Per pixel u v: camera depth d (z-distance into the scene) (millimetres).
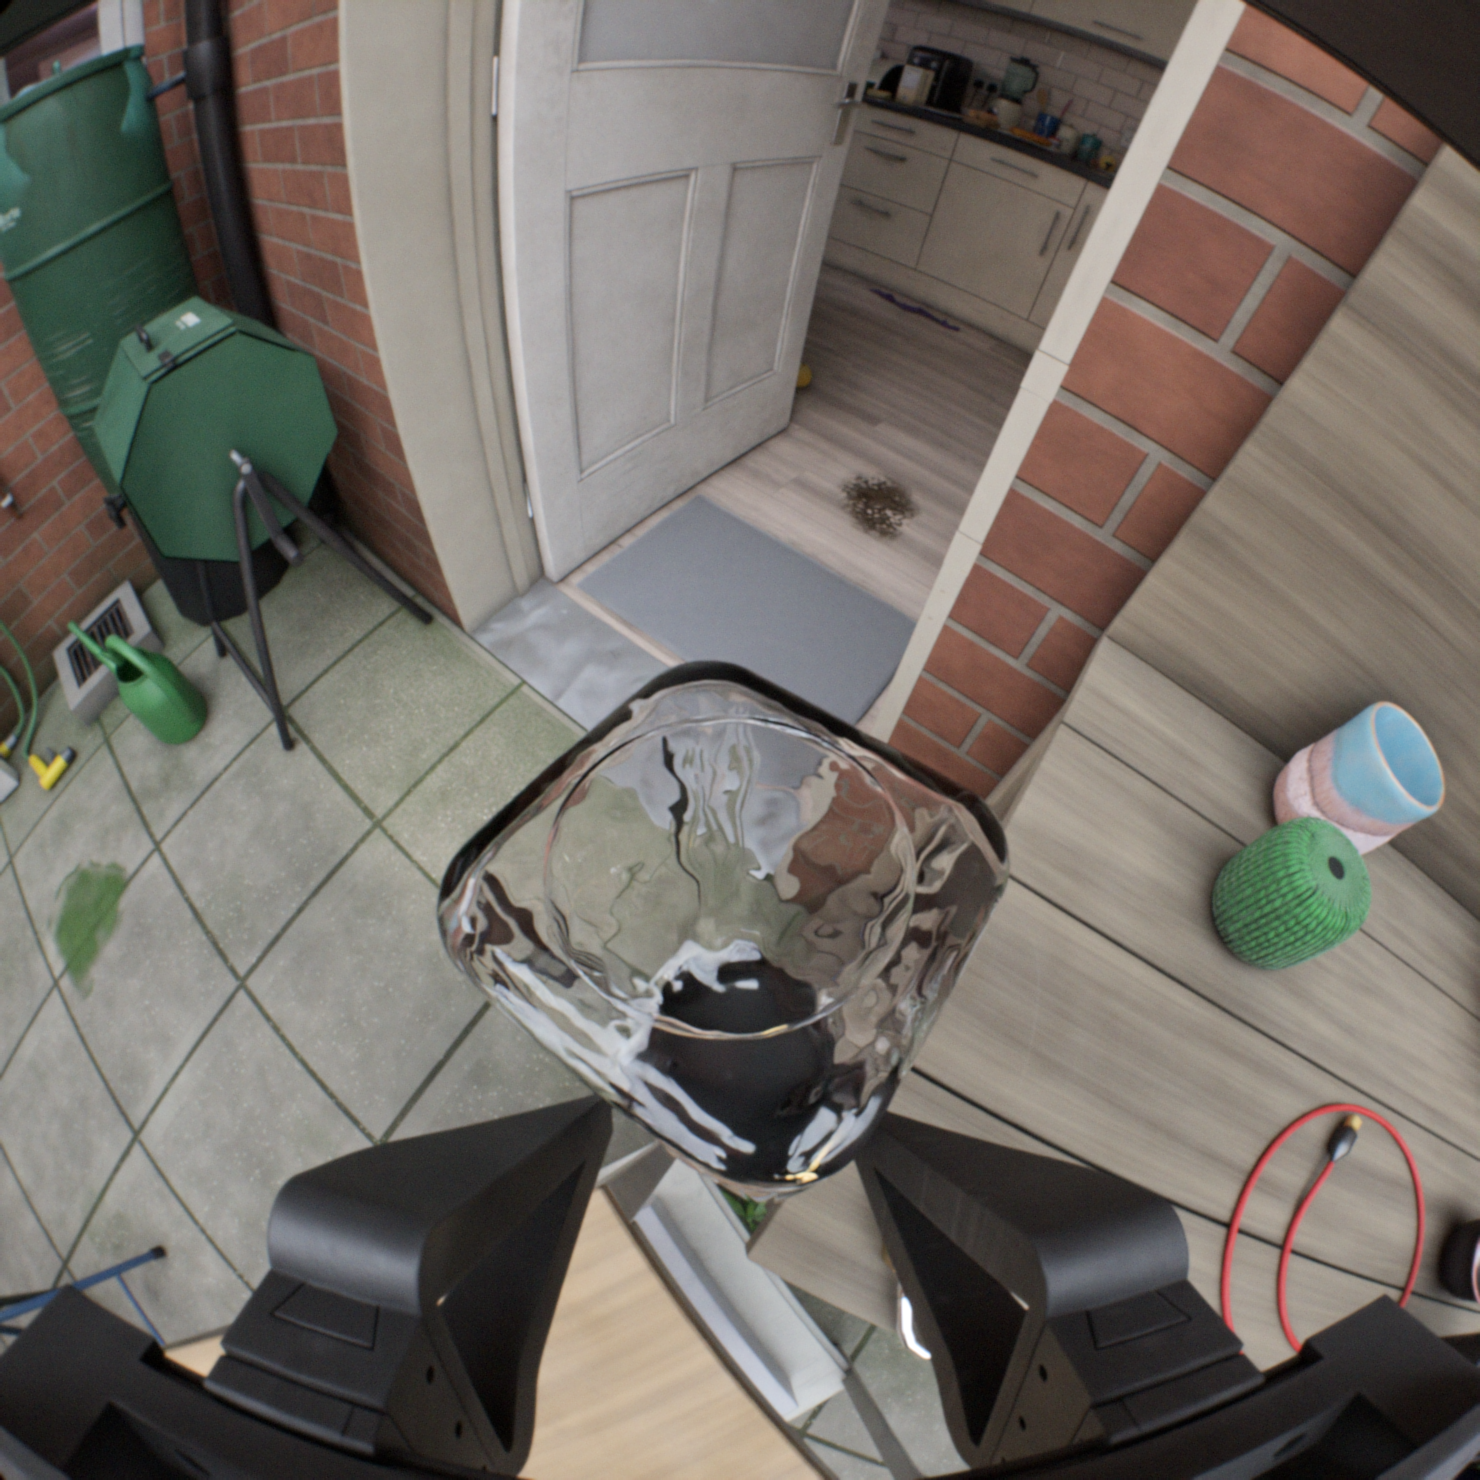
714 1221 720
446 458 909
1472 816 360
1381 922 379
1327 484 289
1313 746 371
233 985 739
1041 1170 79
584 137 649
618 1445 167
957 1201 75
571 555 1341
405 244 577
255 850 867
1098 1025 296
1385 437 253
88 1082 500
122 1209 423
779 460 1775
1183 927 337
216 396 528
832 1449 652
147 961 674
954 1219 75
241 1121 633
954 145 2057
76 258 295
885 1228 99
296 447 714
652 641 1350
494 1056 863
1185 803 384
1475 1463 416
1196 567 368
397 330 664
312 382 673
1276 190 216
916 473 1901
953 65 1949
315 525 804
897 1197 101
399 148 459
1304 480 295
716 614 1424
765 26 2146
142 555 942
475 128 526
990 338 2656
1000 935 309
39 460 535
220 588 988
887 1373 748
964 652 564
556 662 1256
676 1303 216
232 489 639
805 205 1201
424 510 939
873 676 1443
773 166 1030
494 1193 59
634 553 1452
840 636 1482
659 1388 190
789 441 1836
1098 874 341
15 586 586
